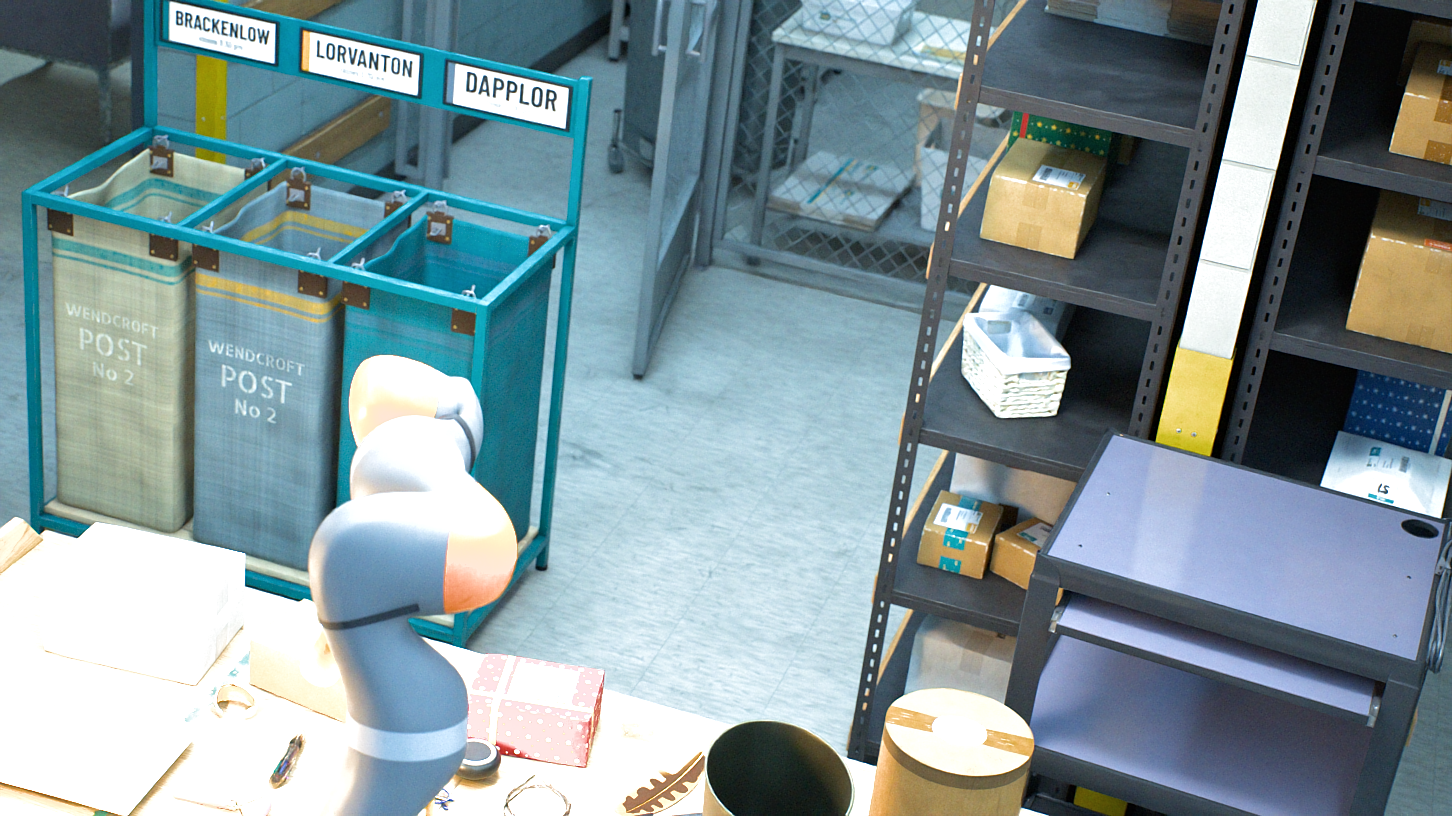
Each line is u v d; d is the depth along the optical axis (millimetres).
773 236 7870
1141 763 4018
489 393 5073
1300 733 4163
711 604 5624
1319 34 5297
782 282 7512
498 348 5045
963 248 4511
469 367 4936
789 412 6642
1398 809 5161
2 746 3296
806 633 5553
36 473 5386
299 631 3583
